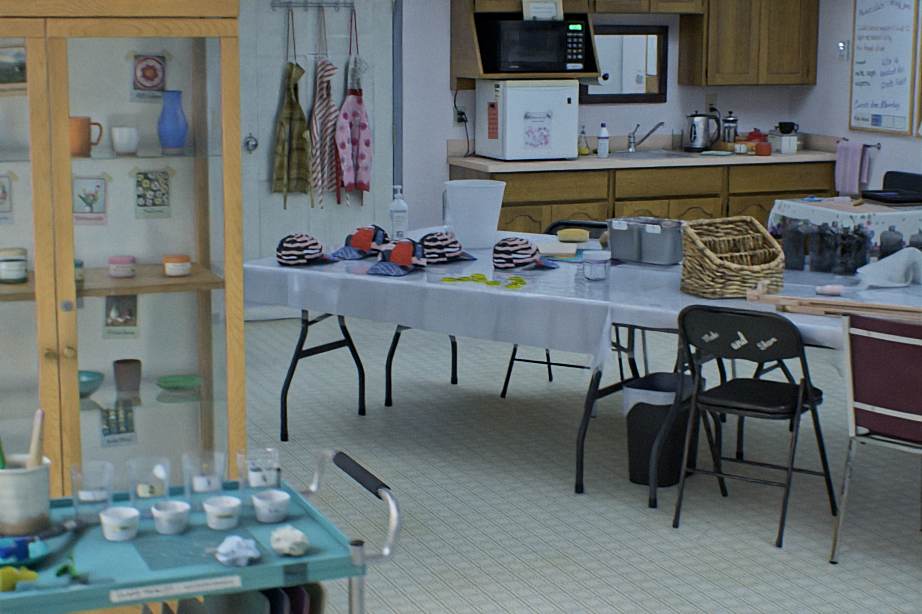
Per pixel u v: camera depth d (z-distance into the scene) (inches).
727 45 400.35
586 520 231.02
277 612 108.57
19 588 101.26
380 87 381.70
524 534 224.68
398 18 380.48
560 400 303.01
